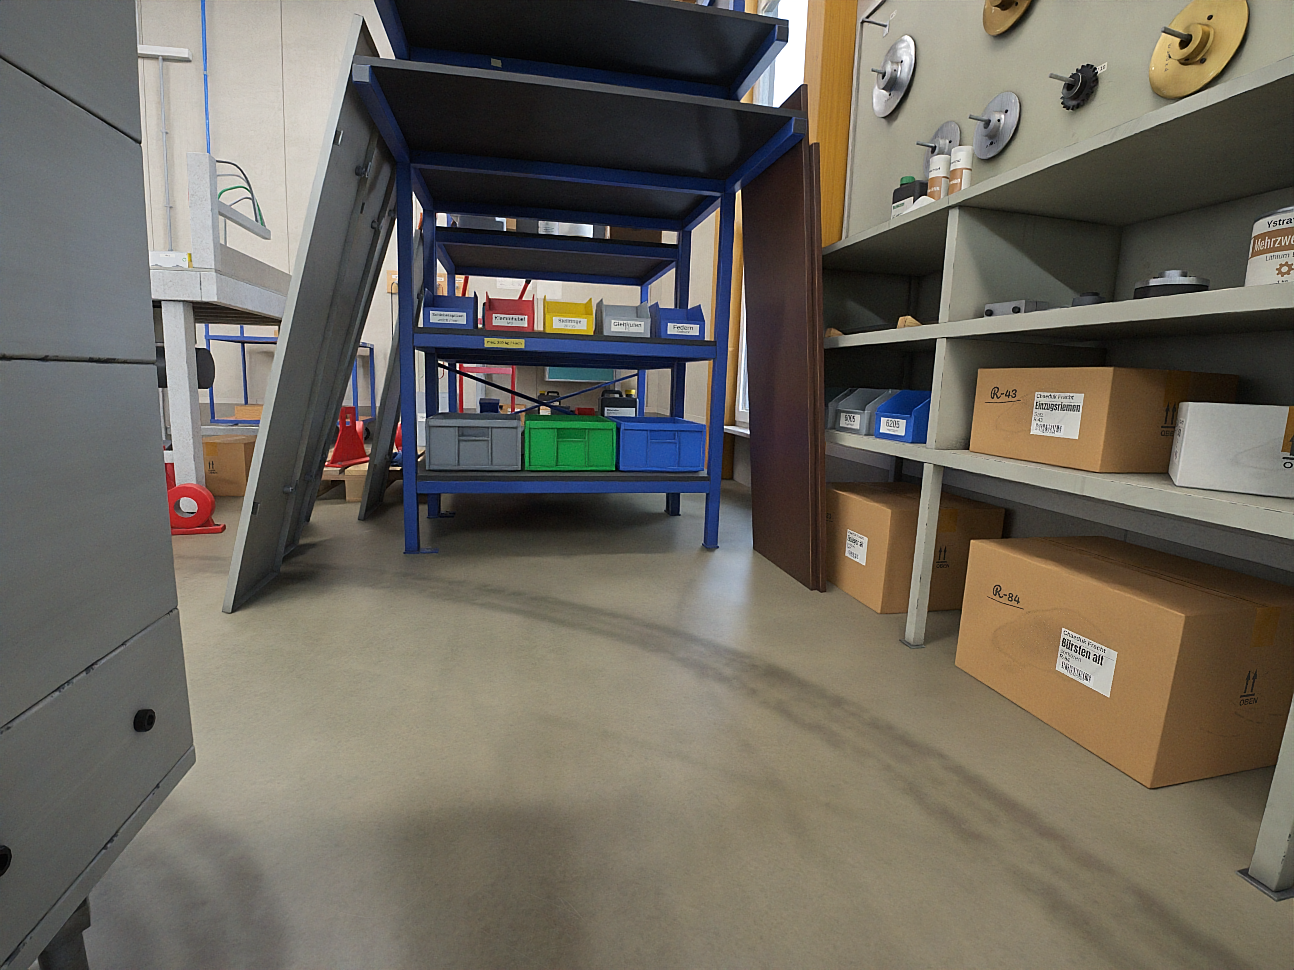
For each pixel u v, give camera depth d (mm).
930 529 1315
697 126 1544
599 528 2365
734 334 3580
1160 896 677
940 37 1807
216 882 658
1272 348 1021
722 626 1444
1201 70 1078
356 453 2895
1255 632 865
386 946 595
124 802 470
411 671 1168
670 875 701
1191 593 920
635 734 986
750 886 688
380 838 739
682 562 1953
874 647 1351
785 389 1754
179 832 728
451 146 1729
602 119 1521
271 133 4746
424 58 1721
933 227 1380
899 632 1440
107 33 442
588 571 1827
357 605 1490
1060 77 1321
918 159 1922
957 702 1118
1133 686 896
